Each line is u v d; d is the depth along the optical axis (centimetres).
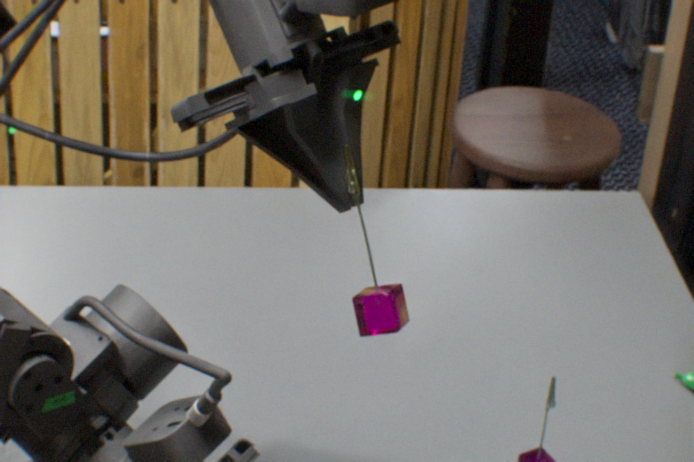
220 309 136.7
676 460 121.6
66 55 187.4
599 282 144.8
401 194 157.3
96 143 195.2
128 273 140.9
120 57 188.4
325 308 138.0
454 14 222.1
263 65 83.8
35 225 147.2
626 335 137.2
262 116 82.6
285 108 78.4
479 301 140.6
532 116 209.6
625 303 141.9
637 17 364.3
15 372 75.7
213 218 150.6
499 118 208.2
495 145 200.6
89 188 154.2
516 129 205.7
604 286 144.3
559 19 398.5
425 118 220.7
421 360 131.8
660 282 145.5
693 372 130.1
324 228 150.3
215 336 133.0
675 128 188.1
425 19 208.7
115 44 187.3
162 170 198.7
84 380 81.4
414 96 215.9
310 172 83.0
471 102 211.5
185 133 195.9
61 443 81.6
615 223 155.0
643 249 150.8
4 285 137.6
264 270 142.9
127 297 84.3
